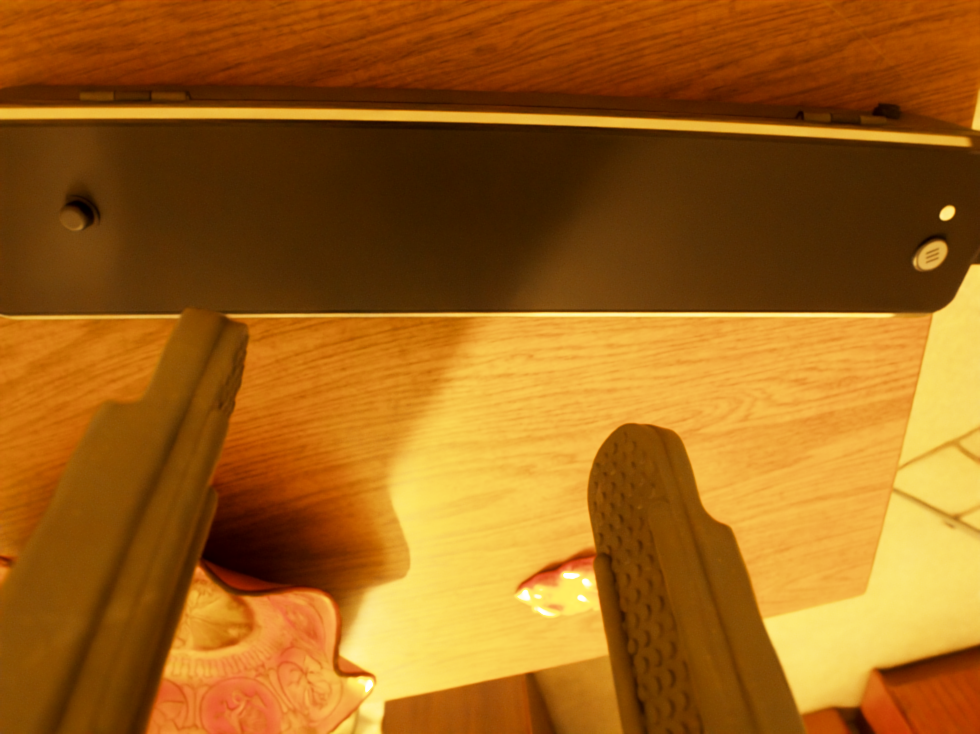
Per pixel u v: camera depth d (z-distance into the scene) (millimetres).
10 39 179
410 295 189
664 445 122
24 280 174
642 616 108
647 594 109
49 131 152
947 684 1932
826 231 188
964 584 1797
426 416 280
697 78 205
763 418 299
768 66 204
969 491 1533
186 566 89
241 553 323
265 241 175
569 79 202
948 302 208
